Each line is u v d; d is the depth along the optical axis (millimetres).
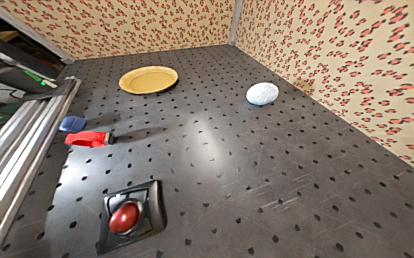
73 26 438
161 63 533
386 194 215
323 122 322
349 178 232
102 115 331
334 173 238
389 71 229
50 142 273
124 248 170
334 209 205
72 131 281
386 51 223
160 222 167
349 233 182
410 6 187
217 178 230
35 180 225
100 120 320
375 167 246
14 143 263
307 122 322
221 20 566
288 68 425
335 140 287
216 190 217
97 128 303
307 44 340
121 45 546
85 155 257
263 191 217
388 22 209
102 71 484
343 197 212
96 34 480
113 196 197
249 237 178
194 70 496
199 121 321
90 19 433
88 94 389
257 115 336
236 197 211
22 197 205
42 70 682
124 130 300
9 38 719
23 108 311
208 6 498
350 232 183
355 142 284
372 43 234
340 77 300
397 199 211
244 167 244
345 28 260
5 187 195
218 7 511
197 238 177
